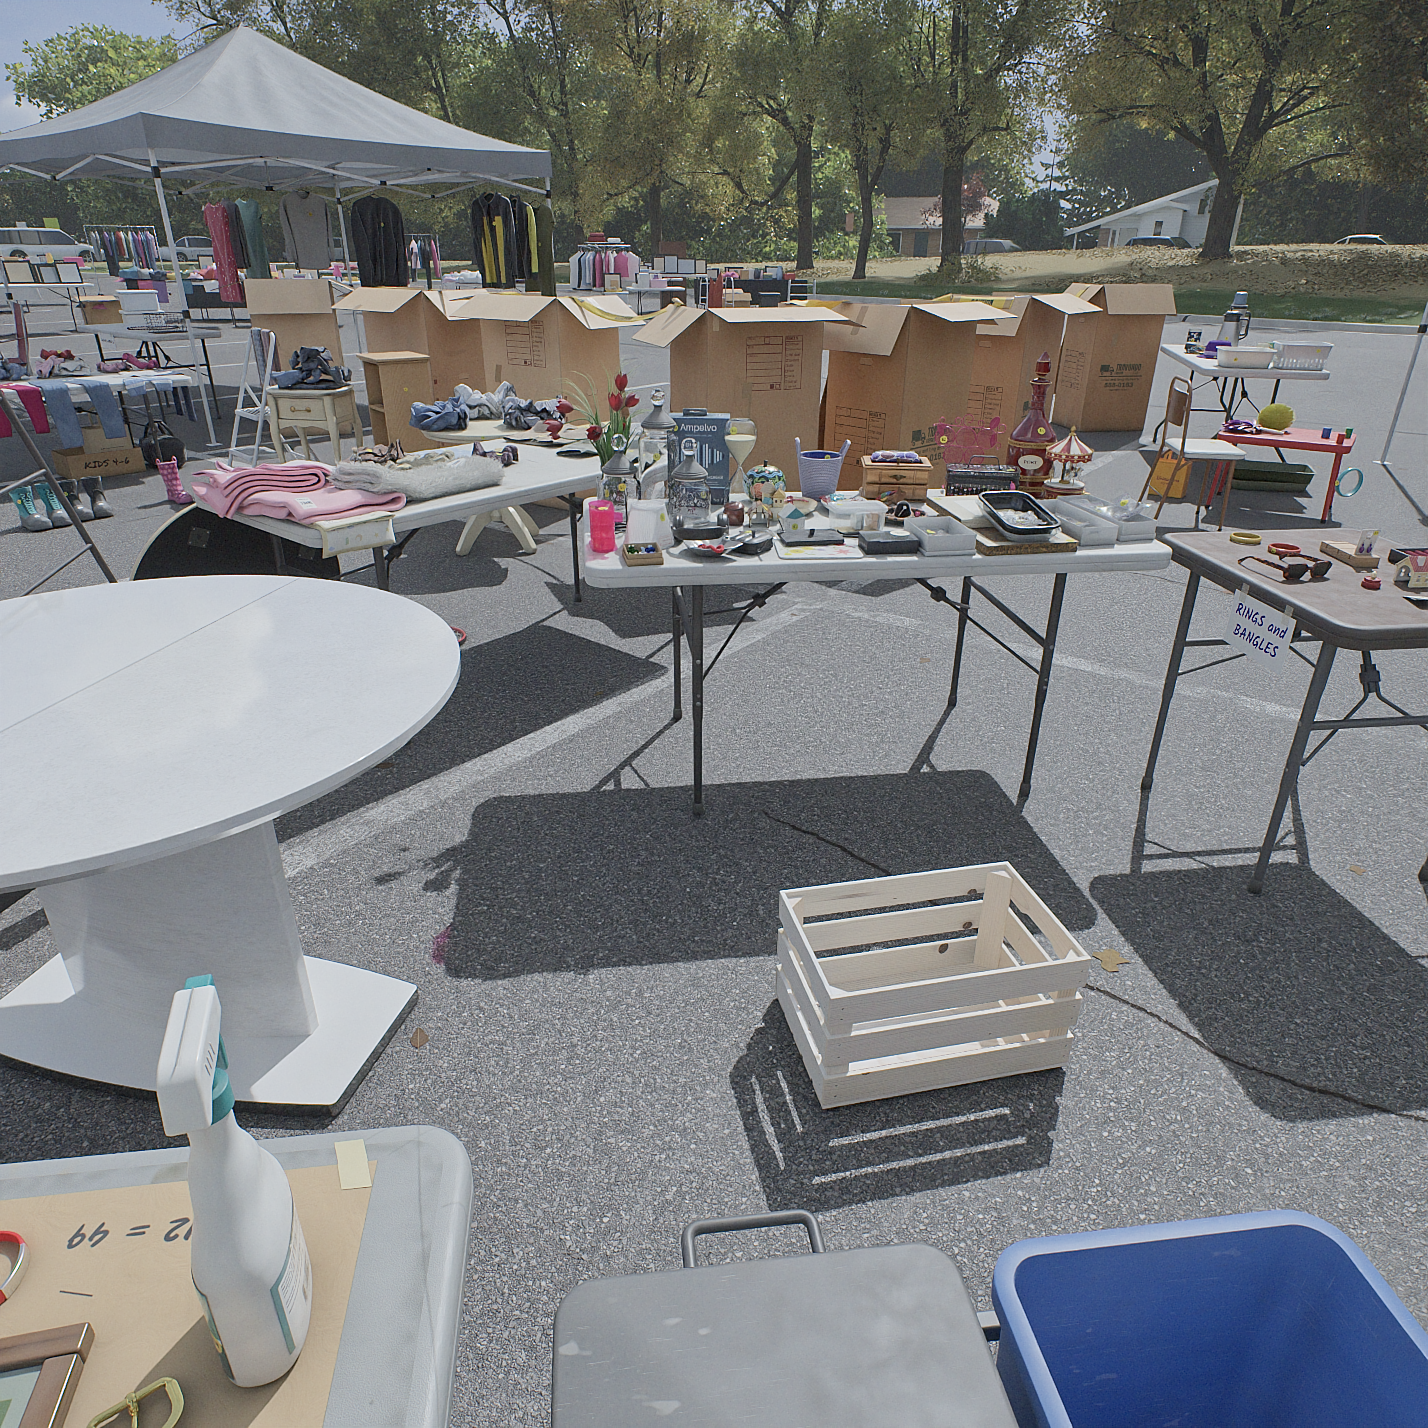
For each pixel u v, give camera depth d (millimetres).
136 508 5801
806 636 3993
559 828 2666
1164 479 6285
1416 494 6422
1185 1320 903
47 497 5412
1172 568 4887
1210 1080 1877
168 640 1834
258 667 1721
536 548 5020
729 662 3737
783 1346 750
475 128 41295
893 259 44513
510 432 4683
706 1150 1722
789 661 3751
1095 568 2494
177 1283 724
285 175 10889
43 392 5990
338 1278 729
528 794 2829
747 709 3360
